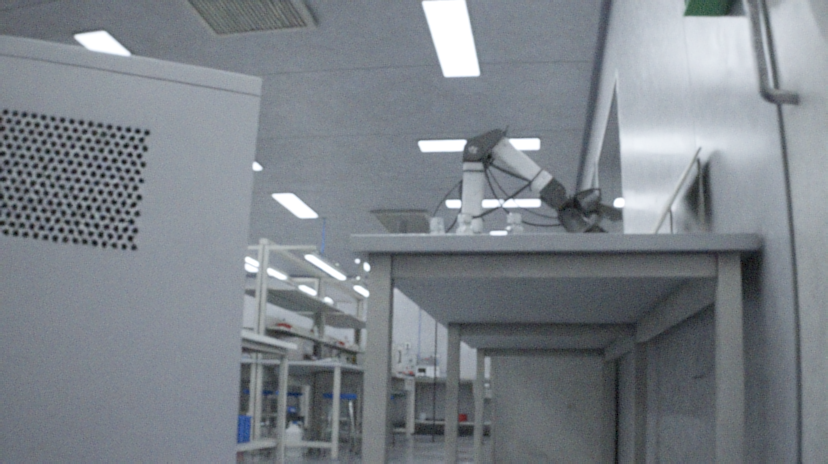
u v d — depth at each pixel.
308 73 4.572
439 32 3.968
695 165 1.744
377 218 8.088
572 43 4.050
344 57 4.341
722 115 1.456
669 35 2.014
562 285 1.604
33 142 1.242
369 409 1.258
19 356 0.790
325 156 6.180
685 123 1.850
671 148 2.068
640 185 2.744
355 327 9.547
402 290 1.740
